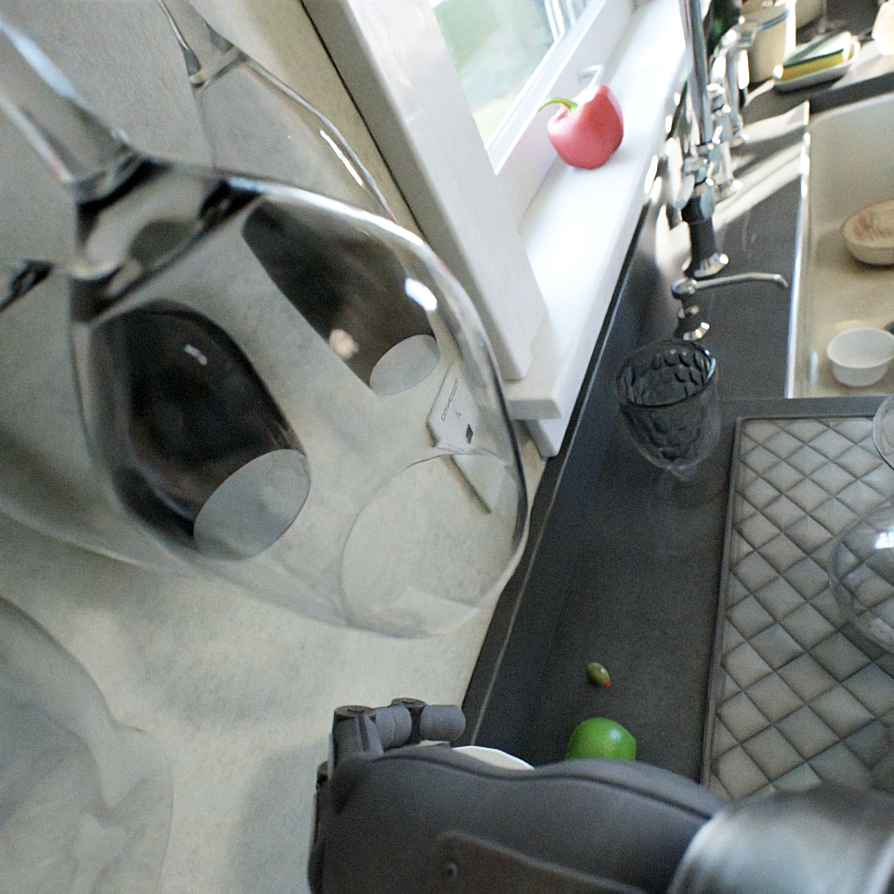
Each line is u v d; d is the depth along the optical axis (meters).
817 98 0.912
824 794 0.071
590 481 0.576
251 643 0.254
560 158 0.679
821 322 0.916
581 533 0.559
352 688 0.312
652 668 0.450
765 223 0.752
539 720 0.463
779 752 0.375
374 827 0.103
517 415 0.438
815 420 0.521
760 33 0.965
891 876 0.057
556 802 0.091
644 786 0.090
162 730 0.220
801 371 0.818
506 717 0.430
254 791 0.258
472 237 0.358
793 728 0.380
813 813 0.067
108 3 0.194
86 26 0.189
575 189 0.606
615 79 0.772
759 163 0.851
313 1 0.262
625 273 0.667
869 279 0.932
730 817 0.077
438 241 0.351
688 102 0.930
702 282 0.619
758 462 0.520
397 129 0.299
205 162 0.227
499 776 0.102
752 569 0.459
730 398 0.590
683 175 0.651
